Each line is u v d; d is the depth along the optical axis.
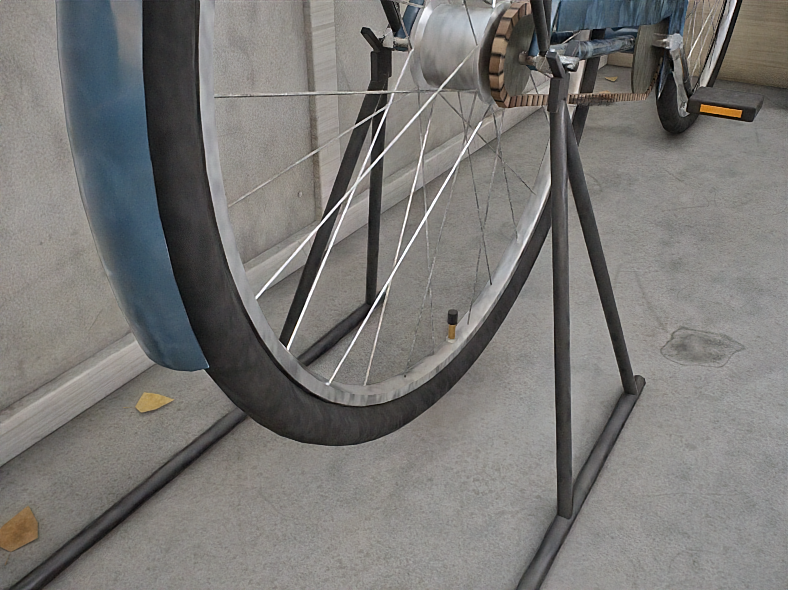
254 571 0.596
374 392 0.609
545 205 0.864
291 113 0.951
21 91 0.630
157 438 0.732
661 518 0.644
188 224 0.357
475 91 0.570
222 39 0.812
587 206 0.625
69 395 0.744
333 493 0.669
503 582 0.587
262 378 0.447
